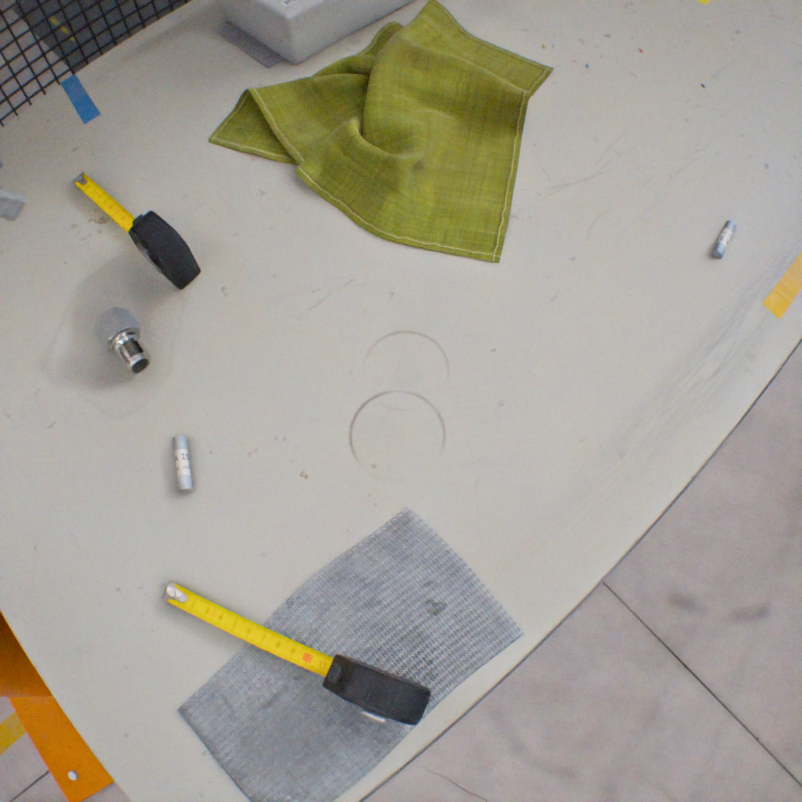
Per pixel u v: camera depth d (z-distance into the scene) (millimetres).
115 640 400
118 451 448
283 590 411
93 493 437
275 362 469
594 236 500
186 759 371
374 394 458
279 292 489
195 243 509
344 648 396
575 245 497
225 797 362
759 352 461
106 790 1042
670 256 492
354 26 589
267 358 470
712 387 452
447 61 522
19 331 488
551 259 493
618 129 542
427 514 427
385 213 502
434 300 483
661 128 543
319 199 520
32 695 860
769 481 1225
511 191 515
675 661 1109
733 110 555
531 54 581
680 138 539
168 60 599
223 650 398
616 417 446
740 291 480
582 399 452
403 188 498
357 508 430
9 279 508
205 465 443
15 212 369
